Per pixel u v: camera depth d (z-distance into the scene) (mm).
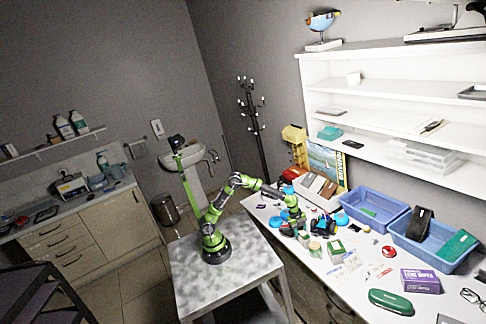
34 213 2456
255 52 2103
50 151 2707
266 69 2064
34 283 1363
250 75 2321
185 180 1510
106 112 2850
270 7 1731
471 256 1162
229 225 1721
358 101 1411
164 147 3264
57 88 2586
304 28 1545
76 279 2698
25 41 2378
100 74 2724
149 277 2629
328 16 1217
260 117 2475
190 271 1451
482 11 715
